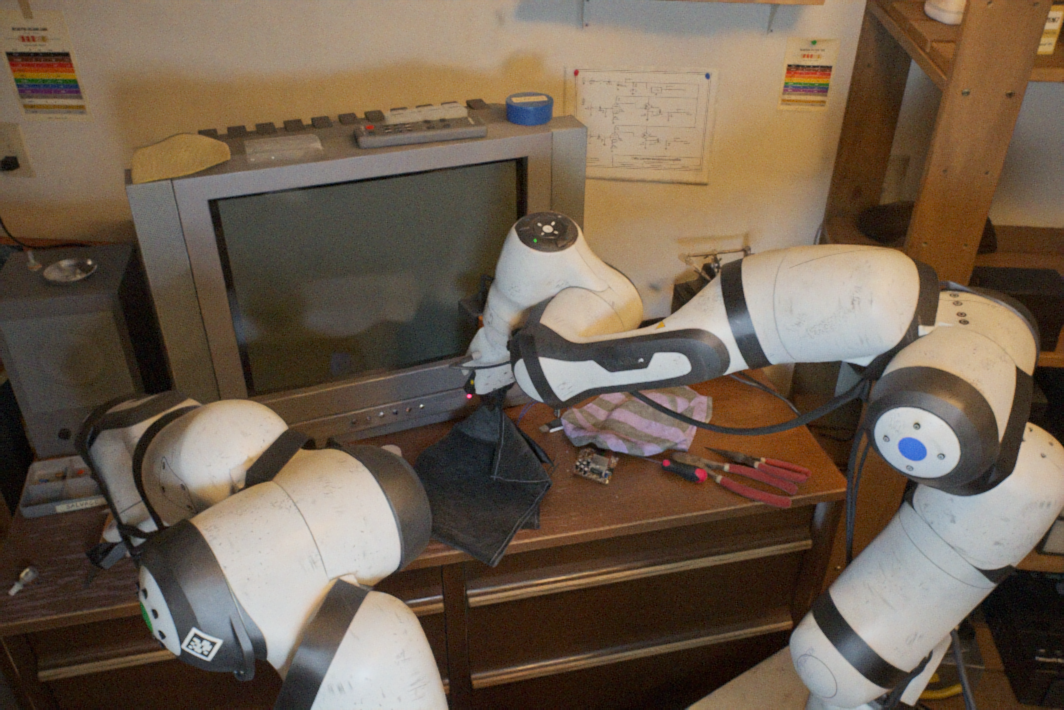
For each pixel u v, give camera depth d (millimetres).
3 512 1939
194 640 605
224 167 1172
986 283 1285
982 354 756
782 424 942
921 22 1274
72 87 1751
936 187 1168
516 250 1001
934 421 724
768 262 852
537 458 1395
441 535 1267
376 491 684
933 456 734
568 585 1358
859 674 905
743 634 1521
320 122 1334
